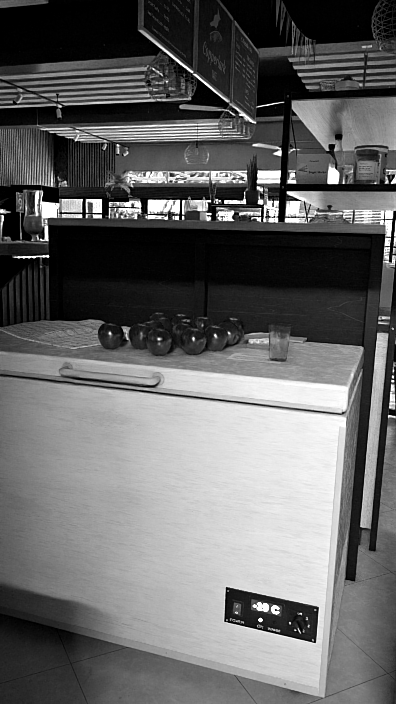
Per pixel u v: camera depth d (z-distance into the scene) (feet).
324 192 7.460
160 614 5.425
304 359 5.536
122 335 5.698
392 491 9.729
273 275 6.934
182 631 5.381
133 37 18.032
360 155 7.456
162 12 10.420
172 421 5.065
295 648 5.050
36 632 6.017
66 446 5.448
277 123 35.863
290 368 5.123
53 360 5.326
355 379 5.246
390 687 5.418
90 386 5.291
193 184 38.123
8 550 5.866
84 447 5.388
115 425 5.248
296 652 5.054
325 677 5.004
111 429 5.268
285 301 6.940
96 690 5.274
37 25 18.949
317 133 9.367
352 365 5.330
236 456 4.931
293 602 4.973
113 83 23.624
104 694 5.231
